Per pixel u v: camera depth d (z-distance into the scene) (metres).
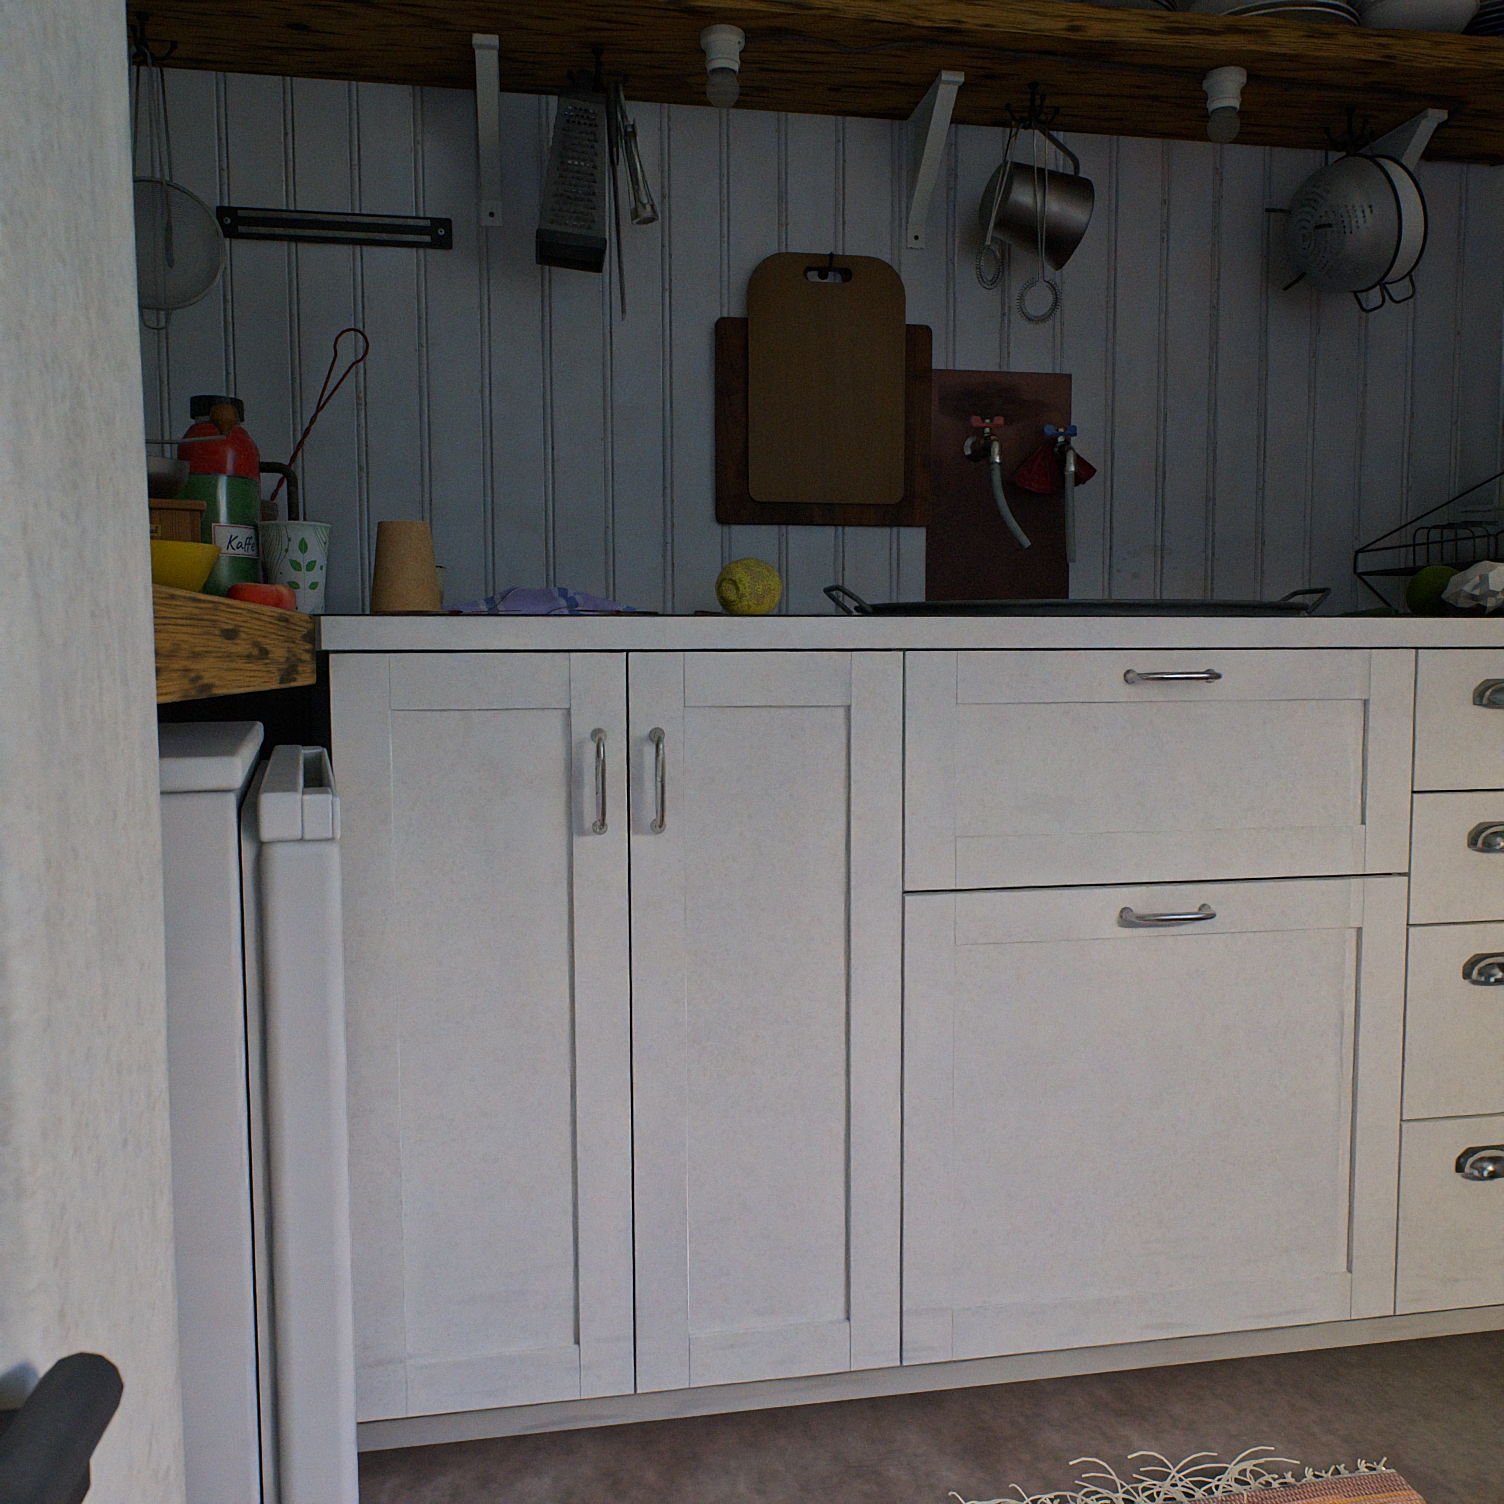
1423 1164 1.540
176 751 0.843
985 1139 1.447
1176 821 1.460
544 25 1.645
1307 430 2.098
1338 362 2.095
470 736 1.316
